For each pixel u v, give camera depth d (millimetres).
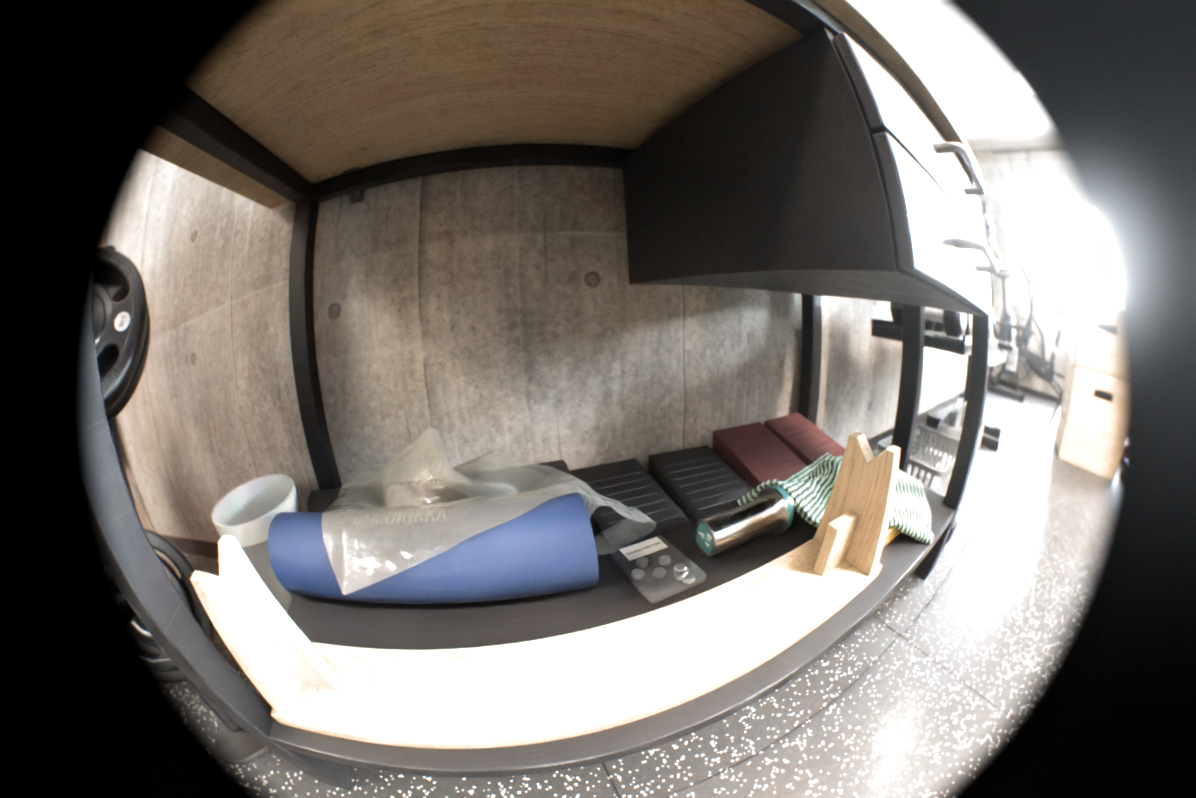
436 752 154
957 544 460
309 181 350
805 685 324
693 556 451
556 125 427
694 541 484
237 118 105
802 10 97
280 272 419
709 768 230
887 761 127
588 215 594
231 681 80
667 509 554
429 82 237
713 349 731
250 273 386
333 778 110
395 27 122
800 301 785
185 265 280
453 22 145
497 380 612
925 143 144
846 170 170
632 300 655
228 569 131
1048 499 355
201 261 306
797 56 150
